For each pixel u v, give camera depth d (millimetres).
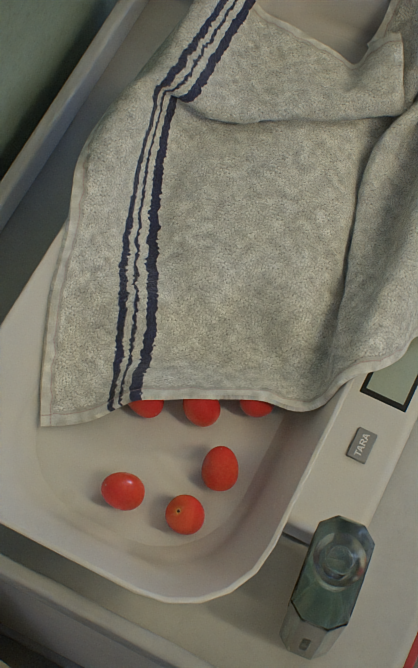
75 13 1097
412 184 931
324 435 797
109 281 882
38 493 846
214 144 936
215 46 944
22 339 849
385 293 835
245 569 767
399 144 940
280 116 926
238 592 889
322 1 1003
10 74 1022
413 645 932
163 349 886
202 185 915
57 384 877
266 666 868
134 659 1098
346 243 911
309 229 897
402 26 964
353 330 838
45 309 863
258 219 899
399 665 871
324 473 875
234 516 841
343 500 867
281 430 867
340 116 930
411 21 958
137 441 865
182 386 845
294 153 920
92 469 857
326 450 882
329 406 817
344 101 925
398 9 967
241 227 897
